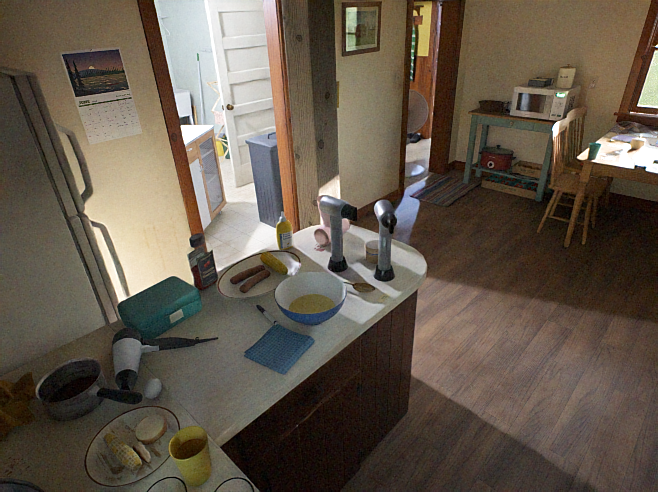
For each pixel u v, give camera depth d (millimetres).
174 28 5951
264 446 1165
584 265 3179
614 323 2599
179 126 2417
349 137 3563
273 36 2763
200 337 1282
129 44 2108
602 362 2325
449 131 4763
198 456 826
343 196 3760
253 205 4434
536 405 2095
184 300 1328
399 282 1496
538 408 2079
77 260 1481
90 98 2053
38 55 1858
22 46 1808
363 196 3982
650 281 2967
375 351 1522
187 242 2726
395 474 1814
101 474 896
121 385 1054
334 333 1274
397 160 4210
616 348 2413
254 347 1212
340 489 1640
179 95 5944
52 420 1036
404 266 1587
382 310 1369
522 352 2416
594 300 2805
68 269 1468
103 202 2261
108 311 1626
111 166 2232
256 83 4646
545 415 2042
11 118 1219
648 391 2142
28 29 1805
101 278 1565
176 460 818
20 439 992
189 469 833
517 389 2186
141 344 1199
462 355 2414
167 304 1296
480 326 2625
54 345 1517
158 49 2200
